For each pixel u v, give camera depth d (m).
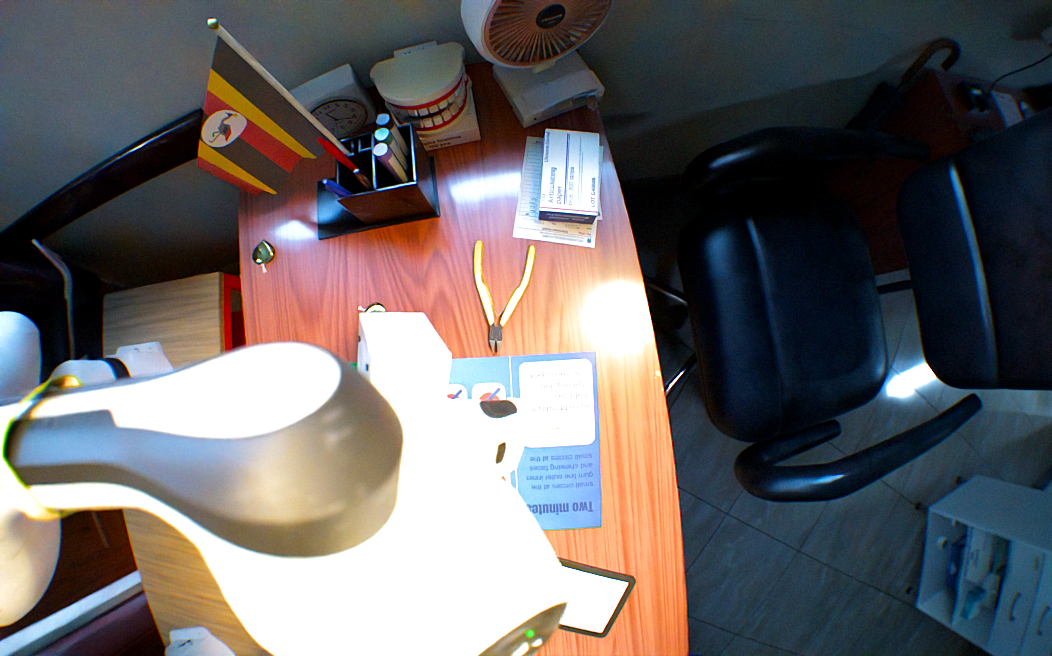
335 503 0.111
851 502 1.131
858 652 1.041
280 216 0.530
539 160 0.520
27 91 0.271
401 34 0.467
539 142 0.522
